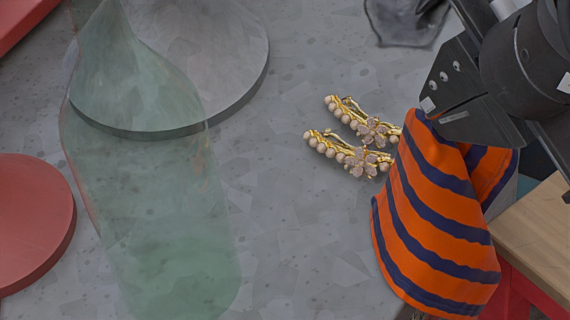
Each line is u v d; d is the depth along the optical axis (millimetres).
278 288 736
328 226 766
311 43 892
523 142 577
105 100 838
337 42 890
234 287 740
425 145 664
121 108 833
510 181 1385
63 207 782
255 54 864
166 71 823
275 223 773
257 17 903
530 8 525
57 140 848
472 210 692
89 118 847
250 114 846
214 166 814
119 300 742
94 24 849
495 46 548
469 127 624
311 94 854
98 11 850
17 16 898
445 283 714
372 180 790
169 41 820
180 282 747
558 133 571
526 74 528
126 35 821
